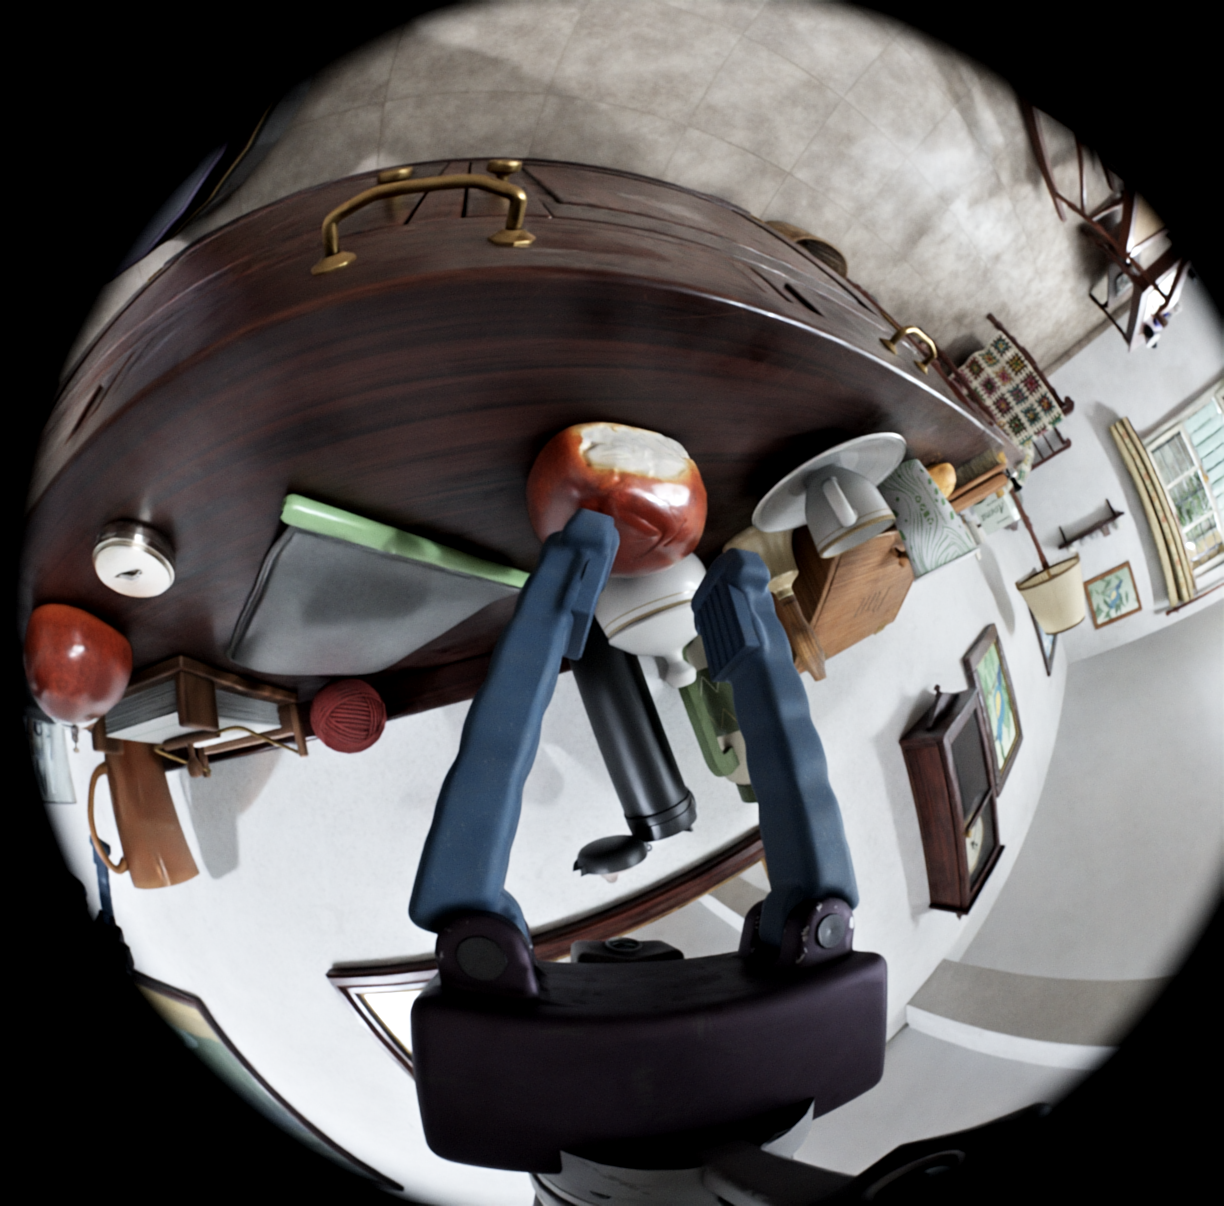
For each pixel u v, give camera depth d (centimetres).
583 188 20.5
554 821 40.7
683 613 23.8
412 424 9.7
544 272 6.8
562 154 31.2
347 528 11.2
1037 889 52.7
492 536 18.9
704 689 37.9
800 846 7.6
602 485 12.4
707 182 44.1
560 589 10.0
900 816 59.4
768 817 9.0
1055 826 70.7
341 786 31.9
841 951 5.3
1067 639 173.6
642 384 12.4
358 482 10.6
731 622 11.6
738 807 49.4
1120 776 55.2
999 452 70.3
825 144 29.7
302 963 17.2
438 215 10.8
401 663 33.1
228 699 16.2
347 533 11.3
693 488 15.0
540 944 31.7
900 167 30.5
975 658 84.4
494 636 36.9
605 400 12.7
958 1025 24.6
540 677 8.3
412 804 35.0
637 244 13.3
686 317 9.8
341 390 6.9
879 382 15.6
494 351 8.7
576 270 7.1
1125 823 36.6
